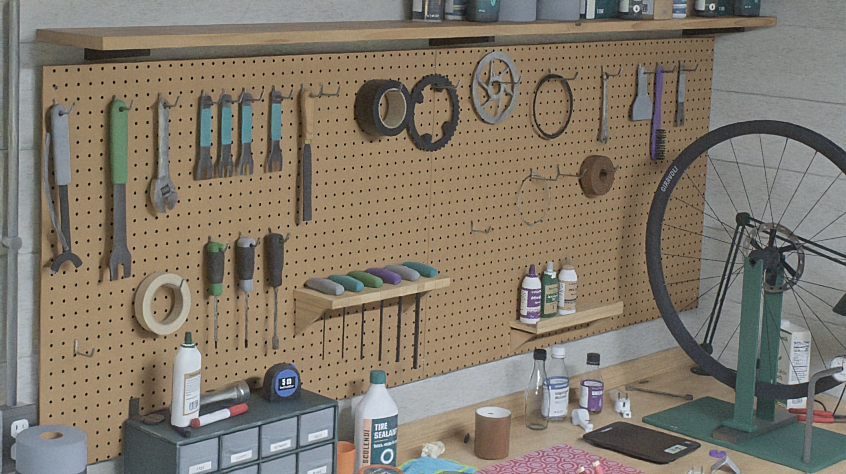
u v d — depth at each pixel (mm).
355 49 3147
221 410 2819
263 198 2987
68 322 2704
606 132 3690
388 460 3161
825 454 3372
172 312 2843
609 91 3717
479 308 3471
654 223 3681
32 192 2651
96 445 2775
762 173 3967
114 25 2731
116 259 2723
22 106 2619
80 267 2708
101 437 2781
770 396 3472
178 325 2825
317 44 3073
